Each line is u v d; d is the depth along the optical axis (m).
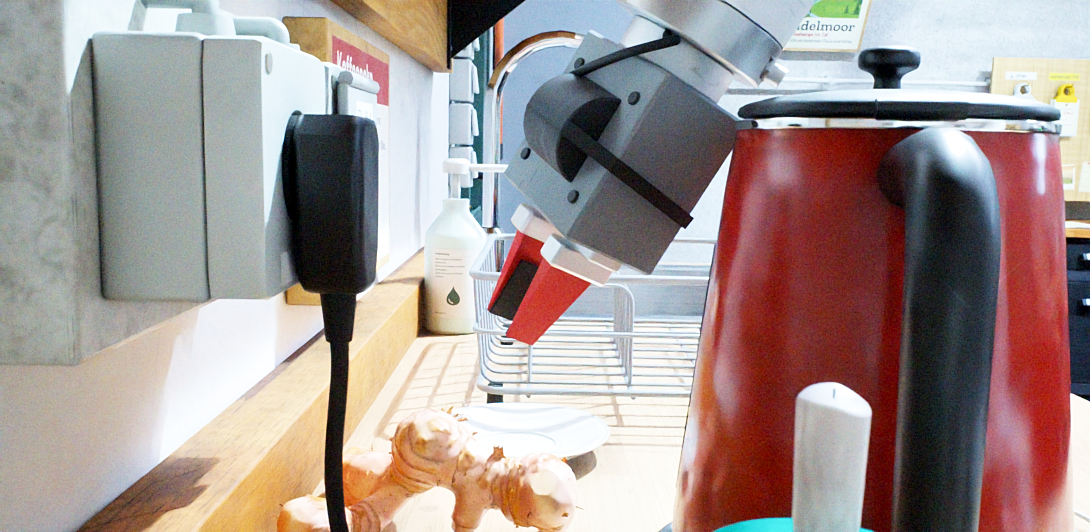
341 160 0.304
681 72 0.398
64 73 0.265
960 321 0.236
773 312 0.326
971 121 0.300
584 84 0.409
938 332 0.238
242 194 0.282
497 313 0.460
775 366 0.324
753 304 0.334
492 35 2.964
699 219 4.173
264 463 0.424
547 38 1.255
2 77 0.264
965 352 0.236
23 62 0.263
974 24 3.842
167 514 0.353
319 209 0.307
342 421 0.333
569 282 0.433
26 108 0.265
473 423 0.621
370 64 0.733
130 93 0.278
